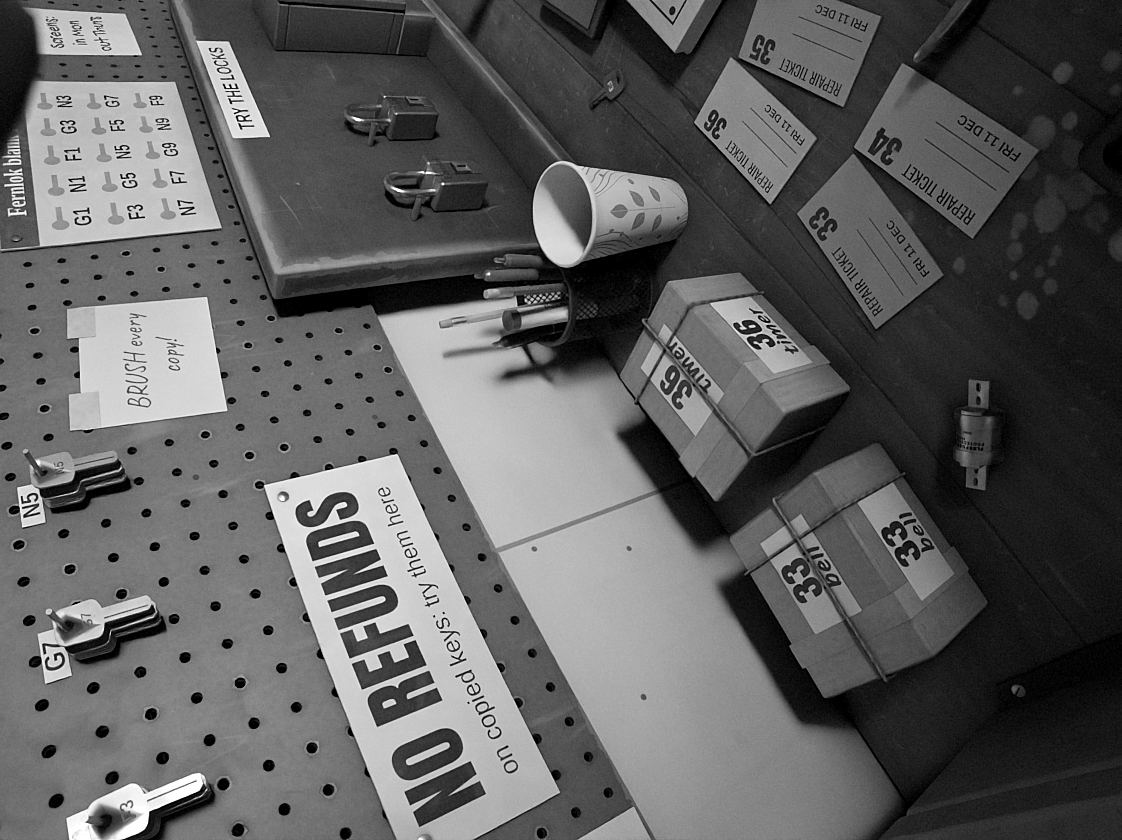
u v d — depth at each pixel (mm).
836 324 463
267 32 733
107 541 395
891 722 479
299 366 531
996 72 341
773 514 441
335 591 426
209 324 525
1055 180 329
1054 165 328
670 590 541
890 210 410
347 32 747
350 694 389
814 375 456
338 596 425
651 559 554
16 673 333
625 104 587
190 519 424
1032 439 366
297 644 400
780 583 447
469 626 443
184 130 662
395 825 352
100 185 574
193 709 355
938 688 443
